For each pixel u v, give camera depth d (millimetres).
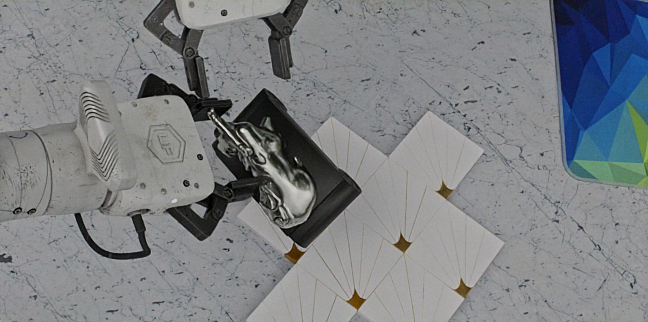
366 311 807
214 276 820
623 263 865
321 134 896
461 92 950
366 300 812
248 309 807
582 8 1030
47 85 907
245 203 861
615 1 1044
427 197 871
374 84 944
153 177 621
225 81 929
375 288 819
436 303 817
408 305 813
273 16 689
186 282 814
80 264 812
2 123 879
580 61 988
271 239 834
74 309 789
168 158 639
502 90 957
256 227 839
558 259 861
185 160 650
